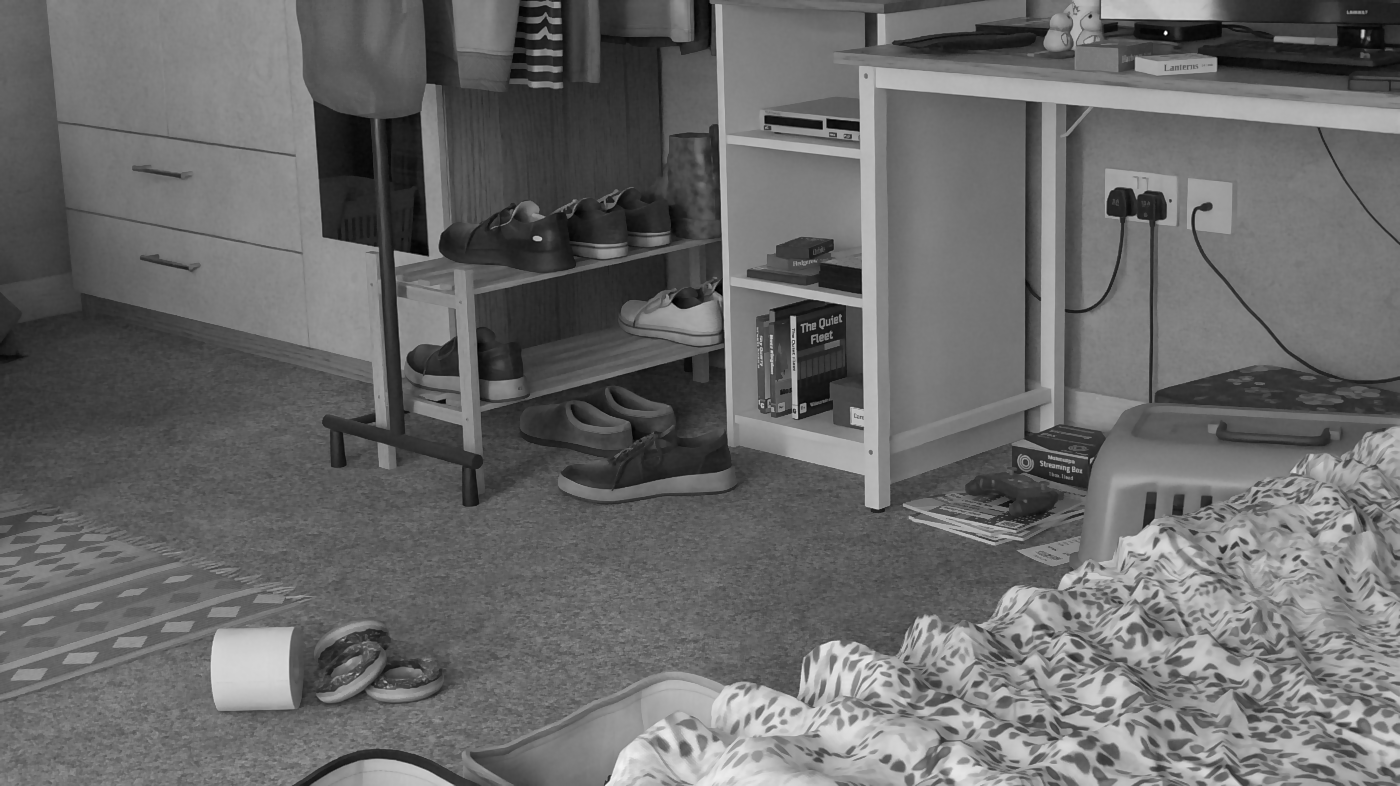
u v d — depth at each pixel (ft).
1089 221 13.298
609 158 15.253
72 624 11.037
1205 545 5.369
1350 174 12.067
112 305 17.655
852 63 11.801
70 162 17.375
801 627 10.755
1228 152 12.559
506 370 12.899
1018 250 13.410
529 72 12.650
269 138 15.491
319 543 12.186
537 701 9.974
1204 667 4.629
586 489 12.668
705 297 14.542
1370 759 4.208
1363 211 12.056
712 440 12.958
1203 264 12.813
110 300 17.662
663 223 13.645
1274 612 4.918
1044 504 12.062
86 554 12.069
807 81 13.692
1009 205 13.285
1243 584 5.120
